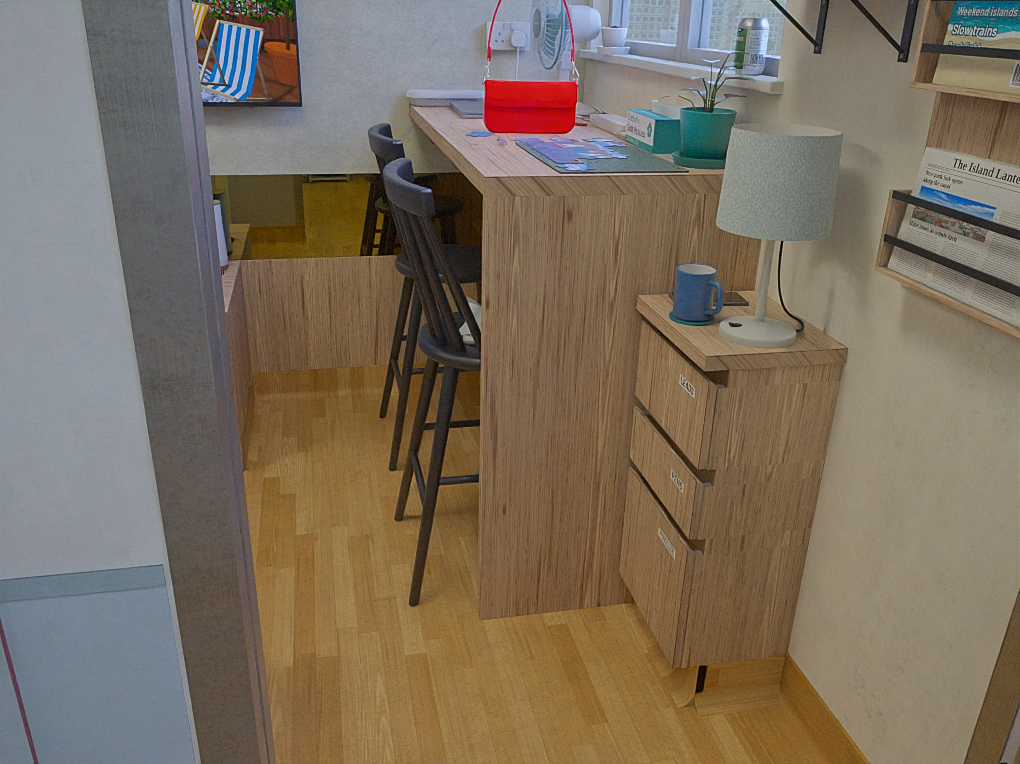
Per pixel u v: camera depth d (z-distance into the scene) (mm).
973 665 1317
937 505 1376
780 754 1759
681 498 1716
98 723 767
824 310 1655
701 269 1707
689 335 1623
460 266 2689
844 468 1622
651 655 2021
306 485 2695
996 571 1259
